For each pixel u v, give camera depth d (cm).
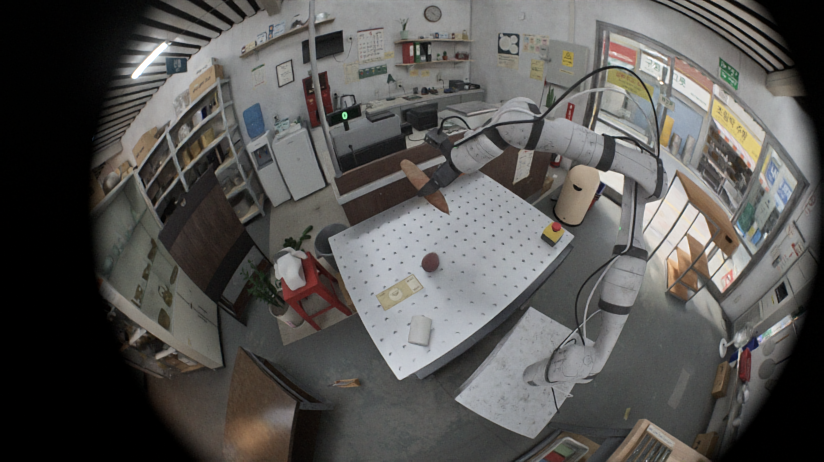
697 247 95.8
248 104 138.9
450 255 76.0
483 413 39.8
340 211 206.4
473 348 112.8
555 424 56.7
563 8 145.5
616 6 89.2
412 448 52.7
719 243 54.3
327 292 104.7
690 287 88.1
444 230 85.1
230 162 129.7
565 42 169.1
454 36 250.2
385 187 94.4
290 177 194.4
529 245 79.1
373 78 244.8
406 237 82.0
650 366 67.3
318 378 81.0
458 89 299.8
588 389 75.9
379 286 65.3
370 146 91.6
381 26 199.6
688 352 50.1
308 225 188.9
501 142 38.7
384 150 97.6
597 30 134.4
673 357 59.1
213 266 64.4
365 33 193.5
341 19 158.8
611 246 169.6
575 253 167.2
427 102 270.9
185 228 37.7
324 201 218.6
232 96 111.6
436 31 249.7
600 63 162.3
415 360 48.1
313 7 30.8
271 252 156.4
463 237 82.5
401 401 81.6
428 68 285.5
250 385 30.4
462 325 56.3
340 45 179.2
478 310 60.0
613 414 49.1
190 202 43.3
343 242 78.7
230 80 95.7
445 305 61.3
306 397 57.2
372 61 227.2
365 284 65.4
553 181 250.2
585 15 130.9
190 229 43.1
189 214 42.5
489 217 90.8
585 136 30.5
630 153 28.5
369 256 74.4
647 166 27.2
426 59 252.8
